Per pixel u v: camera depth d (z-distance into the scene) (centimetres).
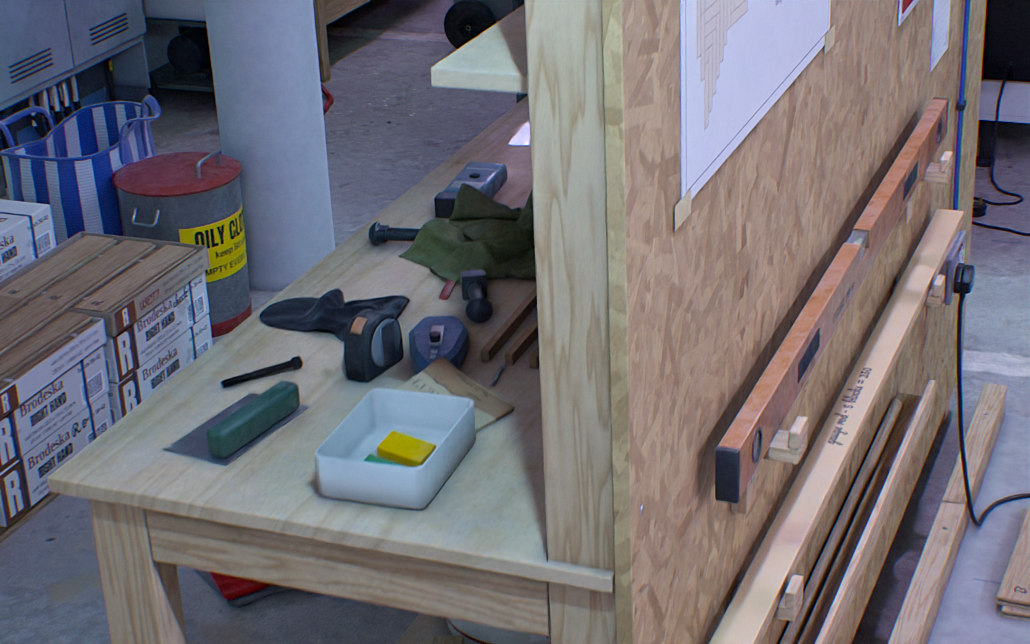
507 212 251.5
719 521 196.7
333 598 322.7
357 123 569.2
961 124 320.5
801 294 221.1
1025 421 370.6
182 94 605.9
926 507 342.0
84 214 427.2
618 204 153.2
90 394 362.1
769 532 213.7
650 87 155.4
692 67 165.8
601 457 165.5
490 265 233.7
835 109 226.4
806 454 235.6
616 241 154.7
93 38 548.8
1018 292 429.6
